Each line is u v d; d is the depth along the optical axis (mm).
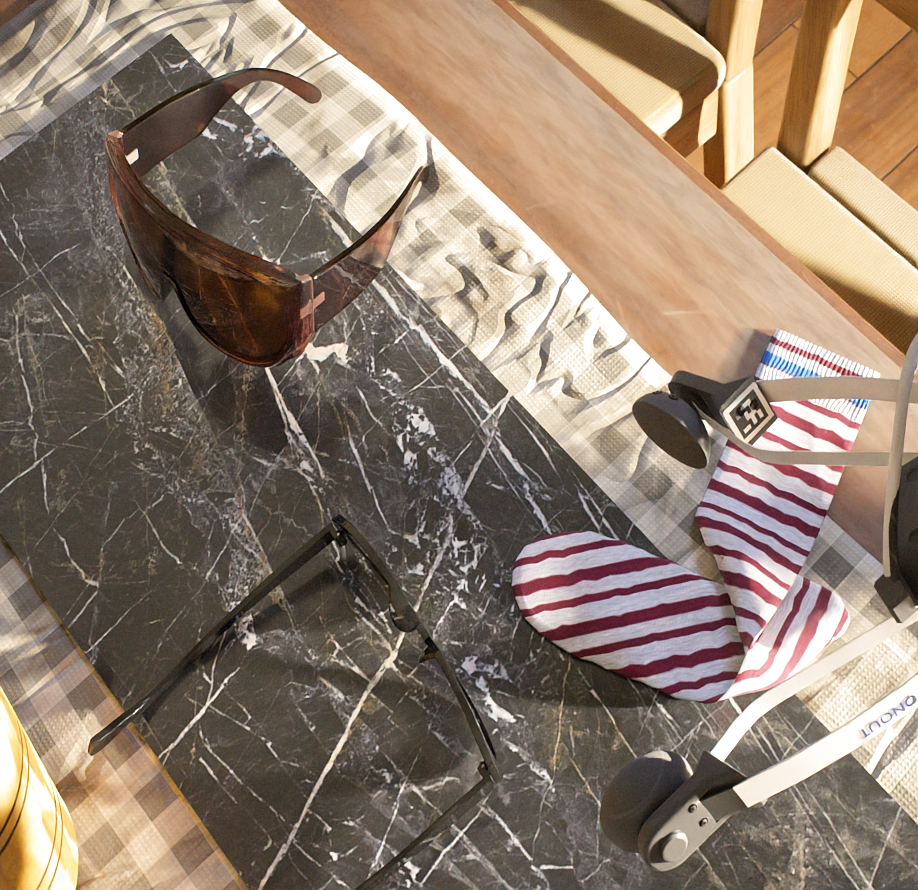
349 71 1001
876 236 1301
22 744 696
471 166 960
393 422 875
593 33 1426
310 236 940
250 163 970
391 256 931
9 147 993
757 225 923
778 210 1318
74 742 802
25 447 885
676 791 638
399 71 1000
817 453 695
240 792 781
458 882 752
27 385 905
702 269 911
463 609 818
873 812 752
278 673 809
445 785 775
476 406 875
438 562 832
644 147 957
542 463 855
